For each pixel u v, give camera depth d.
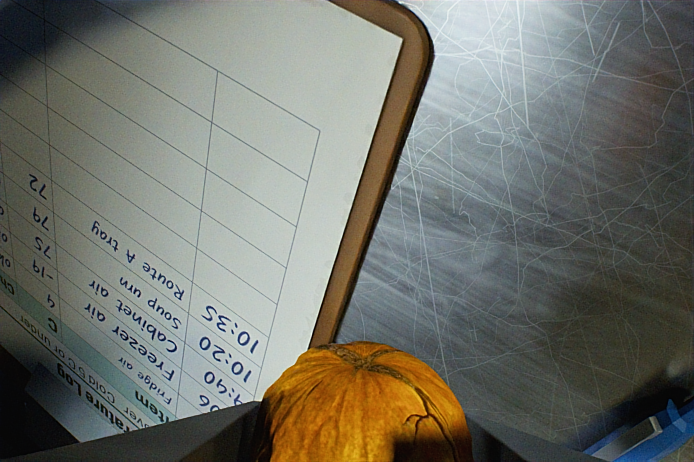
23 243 0.302
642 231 0.140
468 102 0.150
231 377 0.251
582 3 0.127
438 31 0.147
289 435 0.087
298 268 0.201
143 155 0.220
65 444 0.356
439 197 0.166
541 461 0.082
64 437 0.353
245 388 0.249
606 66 0.130
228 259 0.219
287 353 0.224
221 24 0.175
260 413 0.095
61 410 0.348
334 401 0.087
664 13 0.119
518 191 0.153
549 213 0.151
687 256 0.137
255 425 0.098
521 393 0.179
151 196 0.228
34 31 0.225
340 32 0.155
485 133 0.151
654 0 0.119
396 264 0.185
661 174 0.133
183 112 0.200
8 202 0.293
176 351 0.266
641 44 0.124
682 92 0.124
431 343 0.190
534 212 0.153
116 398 0.319
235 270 0.220
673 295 0.142
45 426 0.362
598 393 0.165
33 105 0.246
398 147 0.165
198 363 0.260
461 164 0.158
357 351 0.098
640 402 0.159
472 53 0.144
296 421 0.087
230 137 0.193
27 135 0.258
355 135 0.166
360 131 0.165
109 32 0.203
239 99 0.184
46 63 0.229
